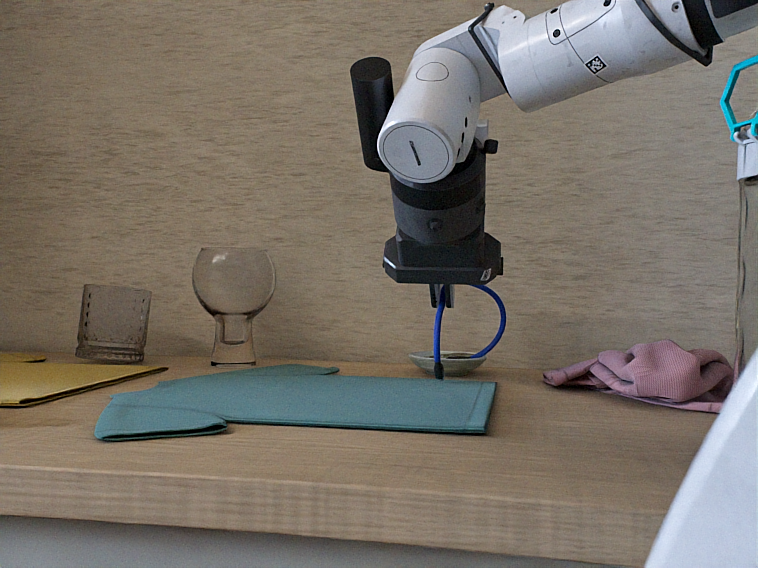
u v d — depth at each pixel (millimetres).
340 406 642
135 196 1087
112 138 1092
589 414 652
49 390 720
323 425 572
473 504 406
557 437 554
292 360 1024
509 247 982
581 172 962
